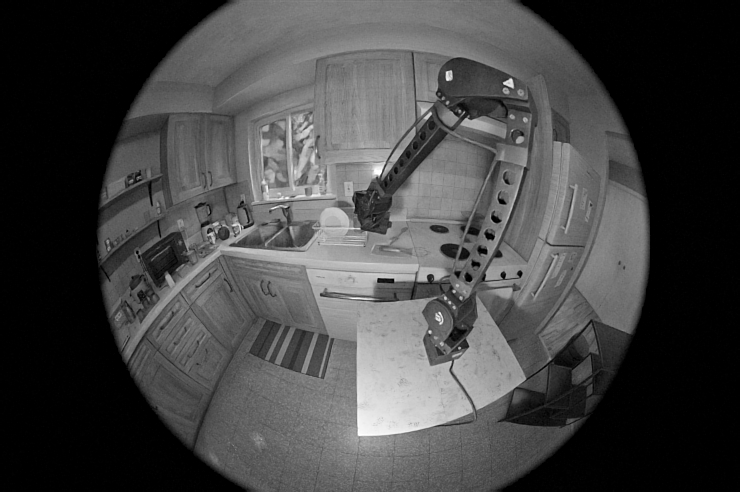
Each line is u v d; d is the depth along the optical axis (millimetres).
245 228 1218
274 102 880
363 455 350
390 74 571
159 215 416
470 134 700
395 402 219
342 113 705
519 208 770
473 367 262
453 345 248
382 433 153
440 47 406
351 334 1090
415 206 1239
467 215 1022
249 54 332
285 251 859
